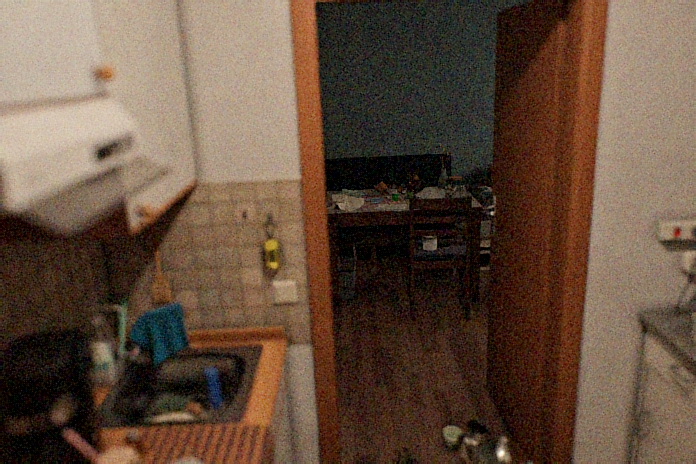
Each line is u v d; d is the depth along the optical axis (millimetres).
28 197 791
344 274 4432
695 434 1775
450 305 4309
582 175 1877
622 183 1901
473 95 5426
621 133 1854
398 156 5493
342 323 4092
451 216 4192
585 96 1806
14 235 1285
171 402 1881
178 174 1664
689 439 1808
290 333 2041
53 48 972
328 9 5200
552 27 1993
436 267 4019
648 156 1876
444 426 2898
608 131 1852
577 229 1930
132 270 1969
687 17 1755
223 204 1905
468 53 5318
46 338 1350
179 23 1748
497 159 2799
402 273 4998
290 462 2103
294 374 2094
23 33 883
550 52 2023
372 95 5419
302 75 1780
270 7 1737
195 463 1376
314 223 1916
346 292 4486
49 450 1251
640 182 1900
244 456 1422
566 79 1900
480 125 5507
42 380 1196
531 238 2326
